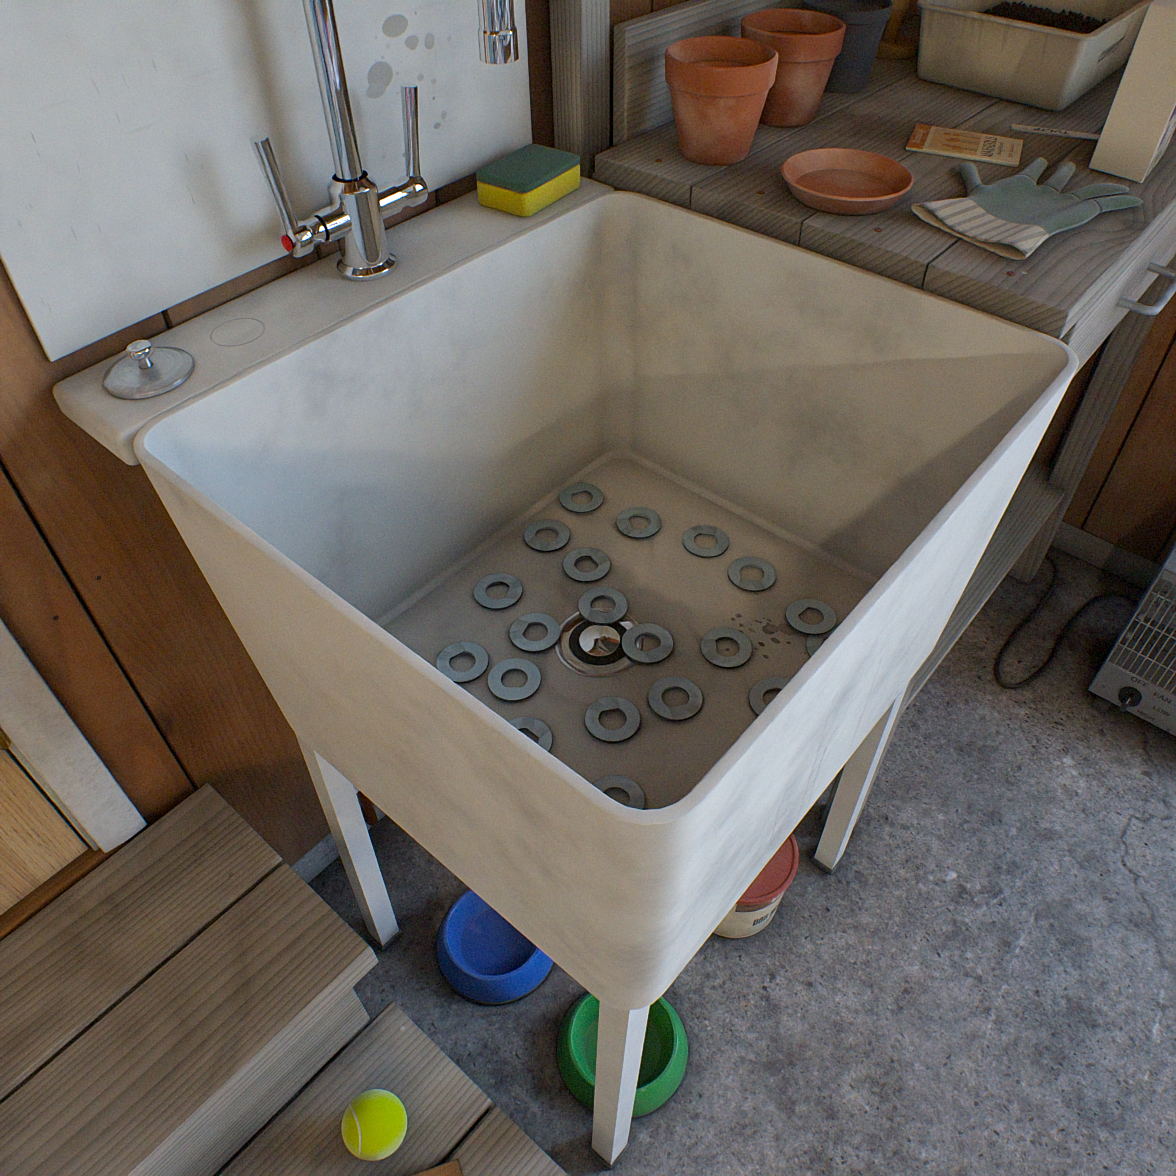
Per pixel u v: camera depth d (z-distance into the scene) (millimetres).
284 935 895
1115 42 1052
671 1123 1092
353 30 738
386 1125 881
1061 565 1750
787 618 920
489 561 989
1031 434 670
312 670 655
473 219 873
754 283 870
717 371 957
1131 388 1509
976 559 810
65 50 585
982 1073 1123
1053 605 1677
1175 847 1332
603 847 461
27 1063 809
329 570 845
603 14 875
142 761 953
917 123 994
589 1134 1084
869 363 833
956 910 1274
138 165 660
